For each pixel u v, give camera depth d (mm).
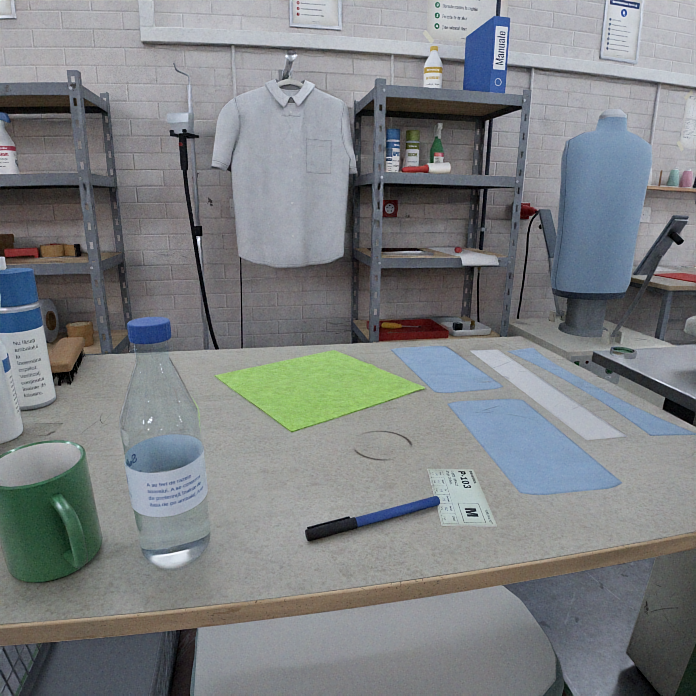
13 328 662
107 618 350
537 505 493
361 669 858
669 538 440
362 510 485
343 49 2129
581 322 2122
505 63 1937
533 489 520
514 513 480
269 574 398
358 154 2289
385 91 1812
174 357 955
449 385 822
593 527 457
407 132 2182
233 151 1944
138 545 428
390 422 682
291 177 1989
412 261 2039
